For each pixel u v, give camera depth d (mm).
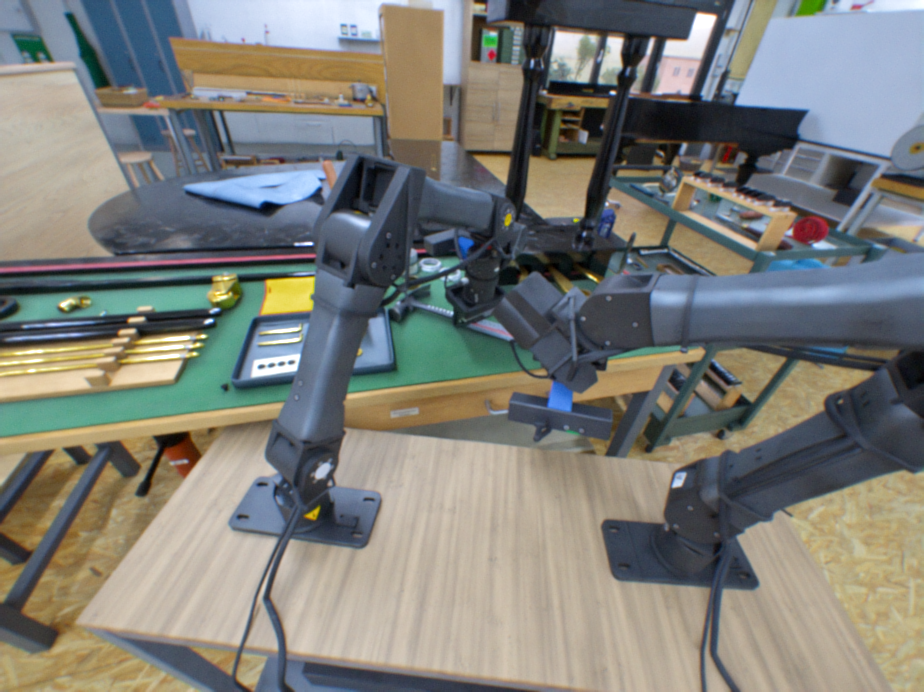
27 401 555
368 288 389
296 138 5043
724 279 312
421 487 551
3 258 1281
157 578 437
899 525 1328
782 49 3837
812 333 269
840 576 1177
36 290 769
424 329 765
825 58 3491
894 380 279
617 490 568
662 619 437
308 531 478
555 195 4396
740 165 3960
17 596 860
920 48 2892
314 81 3327
